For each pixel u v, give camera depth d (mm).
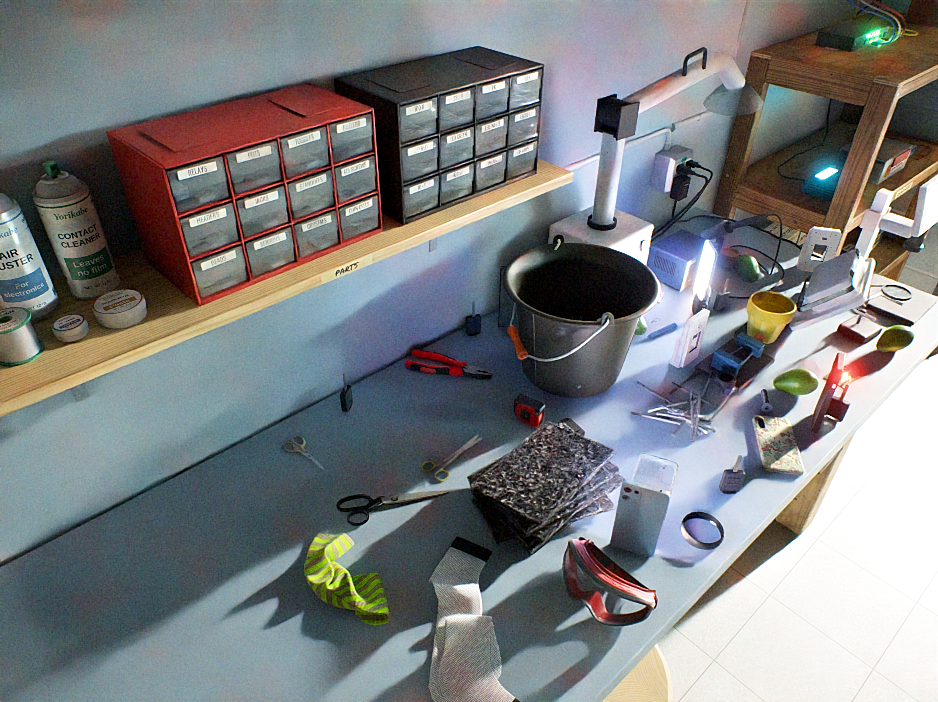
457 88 1076
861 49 2044
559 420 1428
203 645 1033
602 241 1610
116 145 907
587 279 1567
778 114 2359
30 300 895
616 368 1462
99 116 944
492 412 1447
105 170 981
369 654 1023
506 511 1168
